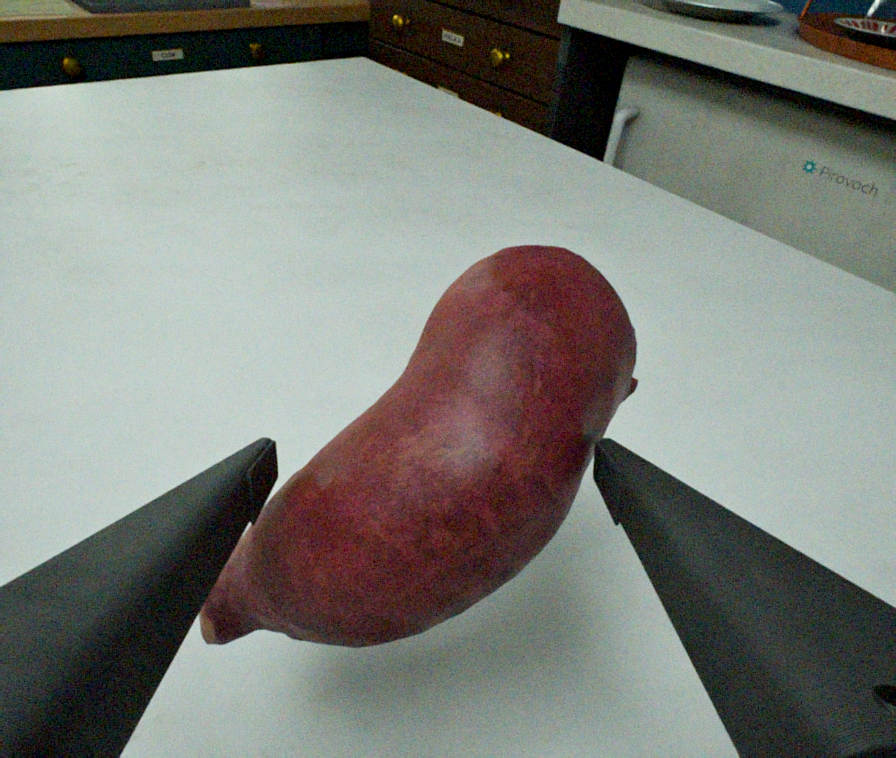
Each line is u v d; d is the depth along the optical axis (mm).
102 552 112
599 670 257
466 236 550
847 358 455
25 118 678
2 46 1102
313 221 547
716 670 100
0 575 265
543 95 1144
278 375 383
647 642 268
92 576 104
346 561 156
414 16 1328
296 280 469
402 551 153
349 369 394
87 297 429
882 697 76
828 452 373
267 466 168
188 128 697
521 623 270
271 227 531
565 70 918
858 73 632
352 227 544
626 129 924
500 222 578
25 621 91
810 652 86
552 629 269
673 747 236
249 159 642
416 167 665
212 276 463
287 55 1448
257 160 642
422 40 1335
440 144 727
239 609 181
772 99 762
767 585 102
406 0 1329
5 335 389
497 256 192
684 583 114
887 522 334
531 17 1104
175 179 589
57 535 283
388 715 236
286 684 241
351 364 398
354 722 233
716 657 101
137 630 98
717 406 398
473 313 174
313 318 433
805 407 405
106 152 625
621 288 504
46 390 355
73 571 105
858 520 333
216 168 617
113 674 90
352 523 156
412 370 175
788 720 80
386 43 1439
